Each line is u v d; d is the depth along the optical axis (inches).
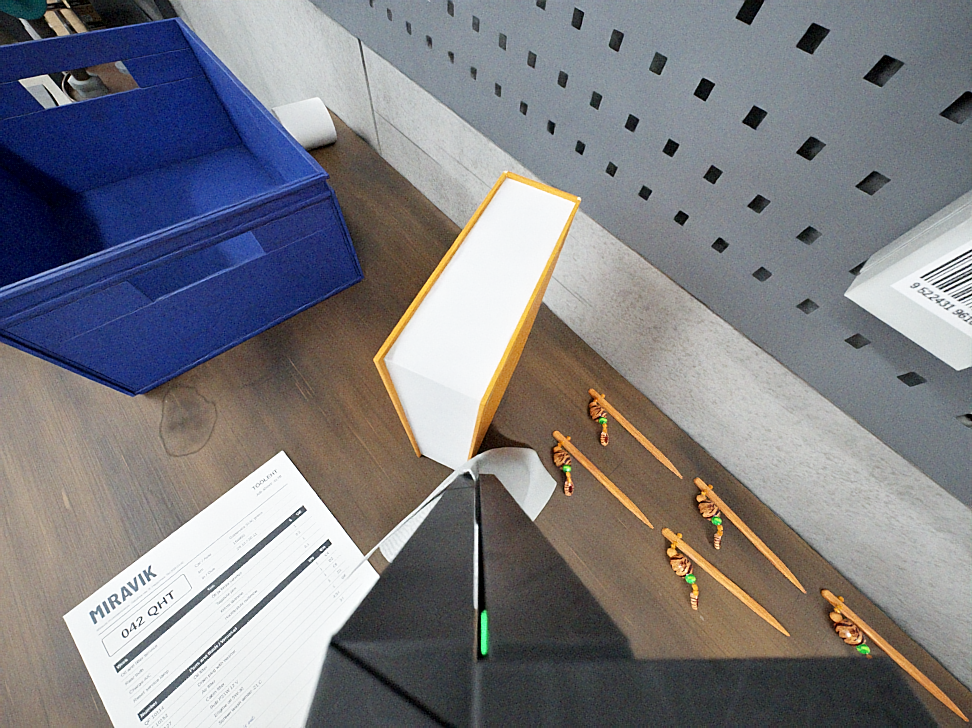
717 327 13.02
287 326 17.80
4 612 11.69
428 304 7.61
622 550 14.56
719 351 13.54
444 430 9.87
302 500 14.12
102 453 14.22
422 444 13.25
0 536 12.62
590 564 14.20
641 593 13.90
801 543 15.46
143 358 14.25
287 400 16.03
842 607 14.10
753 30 7.50
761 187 8.97
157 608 12.10
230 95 18.01
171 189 21.02
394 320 18.63
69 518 13.09
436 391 7.26
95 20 53.15
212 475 14.26
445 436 10.46
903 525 12.01
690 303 13.29
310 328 17.88
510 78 12.70
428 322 7.40
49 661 11.26
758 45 7.58
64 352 12.16
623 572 14.19
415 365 6.90
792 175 8.38
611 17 9.30
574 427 16.88
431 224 22.27
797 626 13.94
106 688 11.07
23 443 14.09
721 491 16.17
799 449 13.36
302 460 14.89
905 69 6.36
